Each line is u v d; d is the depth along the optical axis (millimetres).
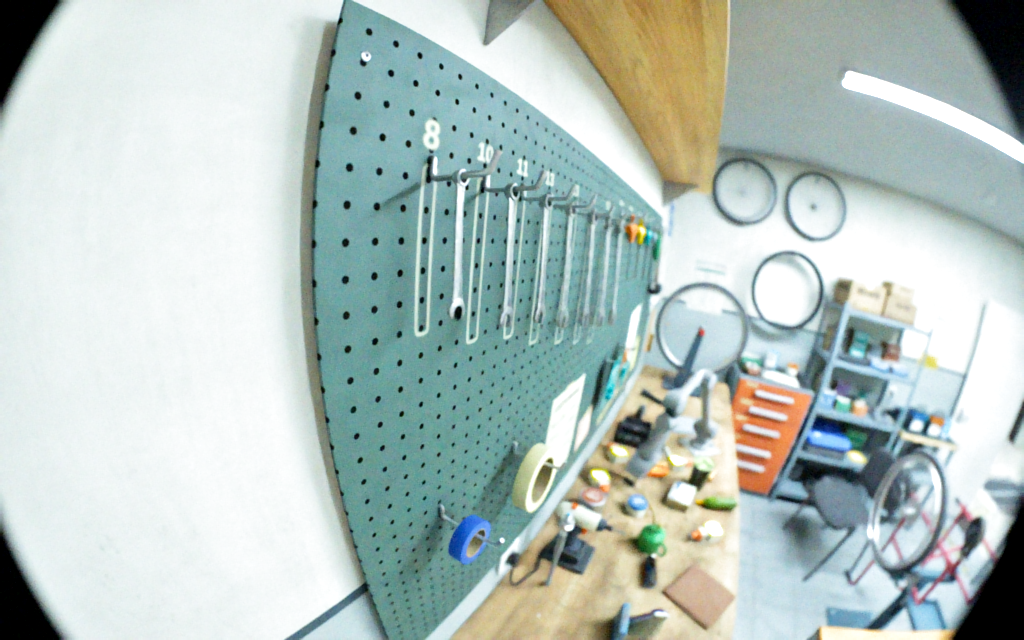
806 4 476
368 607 319
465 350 358
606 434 1480
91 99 61
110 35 53
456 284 259
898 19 283
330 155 181
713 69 442
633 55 473
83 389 87
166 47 84
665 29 368
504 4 270
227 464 173
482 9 275
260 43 130
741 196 2157
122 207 97
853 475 1803
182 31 87
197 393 153
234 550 174
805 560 1345
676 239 2514
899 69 457
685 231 2461
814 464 2063
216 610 150
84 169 71
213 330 160
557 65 434
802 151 1605
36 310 60
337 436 232
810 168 1791
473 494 446
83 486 80
